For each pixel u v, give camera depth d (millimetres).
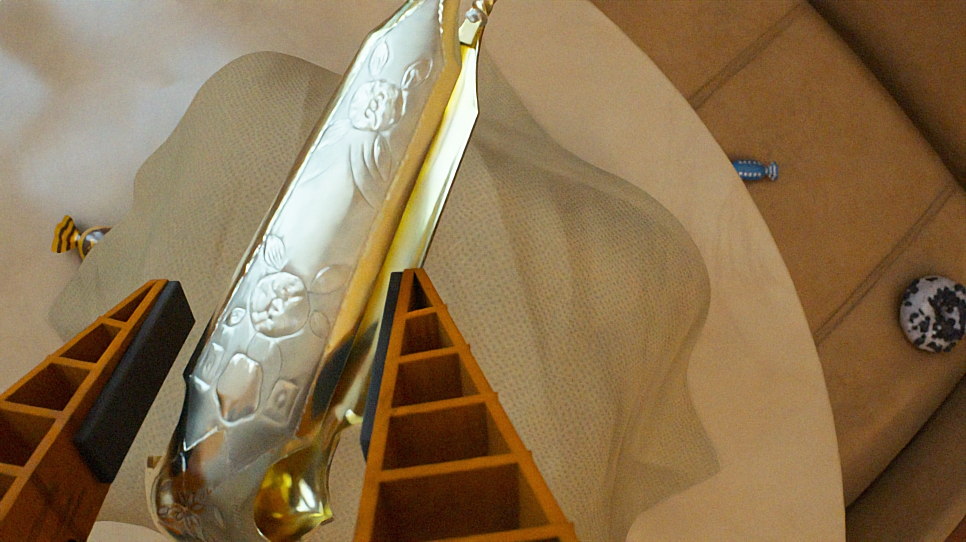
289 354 80
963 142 619
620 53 313
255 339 80
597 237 229
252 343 80
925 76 605
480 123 278
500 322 205
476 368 75
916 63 604
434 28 86
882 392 594
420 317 85
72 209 287
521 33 311
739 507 293
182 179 230
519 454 63
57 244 275
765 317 304
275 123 226
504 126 284
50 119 291
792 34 638
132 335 85
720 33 624
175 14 300
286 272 82
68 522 68
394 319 84
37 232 284
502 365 204
